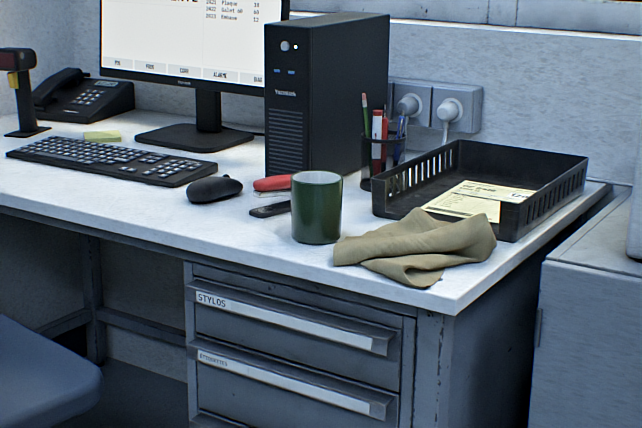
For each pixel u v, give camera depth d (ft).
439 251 4.333
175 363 8.368
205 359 4.880
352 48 5.621
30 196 5.350
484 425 5.288
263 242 4.635
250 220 4.967
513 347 5.493
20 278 8.014
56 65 7.955
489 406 5.306
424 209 5.123
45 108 7.320
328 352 4.557
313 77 5.310
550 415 4.605
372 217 5.036
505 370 5.440
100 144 6.245
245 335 4.824
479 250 4.370
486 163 5.826
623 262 4.412
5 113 7.589
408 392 4.360
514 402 5.689
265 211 5.020
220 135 6.701
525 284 5.485
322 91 5.417
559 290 4.416
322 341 4.561
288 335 4.668
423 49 6.306
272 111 5.459
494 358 5.240
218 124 6.768
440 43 6.229
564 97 5.868
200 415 5.110
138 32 6.669
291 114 5.392
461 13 6.345
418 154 6.383
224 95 7.318
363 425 4.552
